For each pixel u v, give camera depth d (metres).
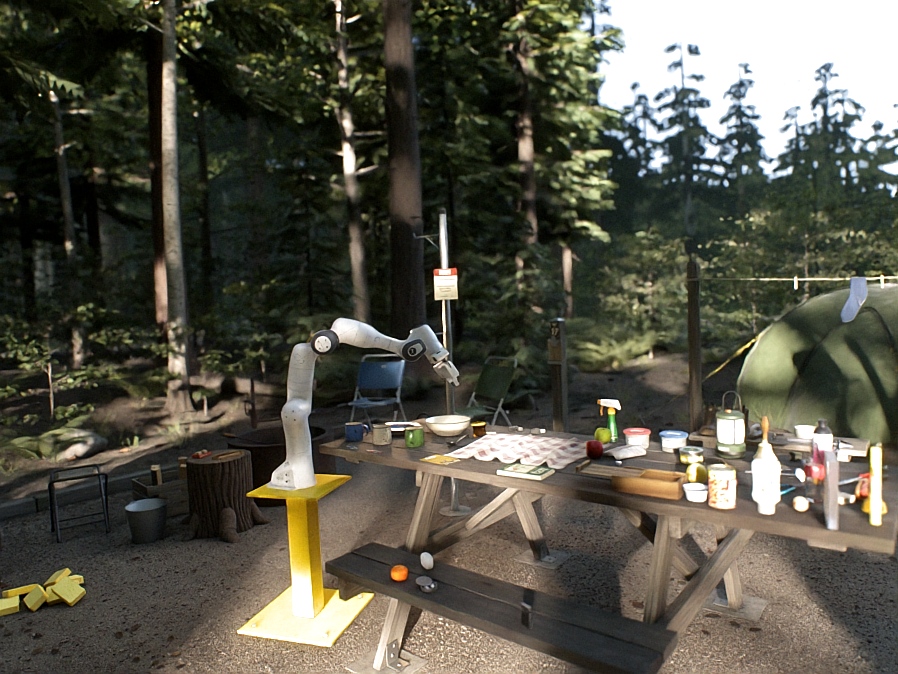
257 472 4.268
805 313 6.108
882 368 5.236
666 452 2.390
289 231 8.333
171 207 7.504
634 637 1.621
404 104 9.646
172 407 7.476
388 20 9.621
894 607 2.485
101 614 2.753
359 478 4.914
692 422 4.305
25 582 3.119
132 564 3.326
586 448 2.370
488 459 2.401
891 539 1.431
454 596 1.910
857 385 5.250
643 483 1.871
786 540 3.256
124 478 4.787
